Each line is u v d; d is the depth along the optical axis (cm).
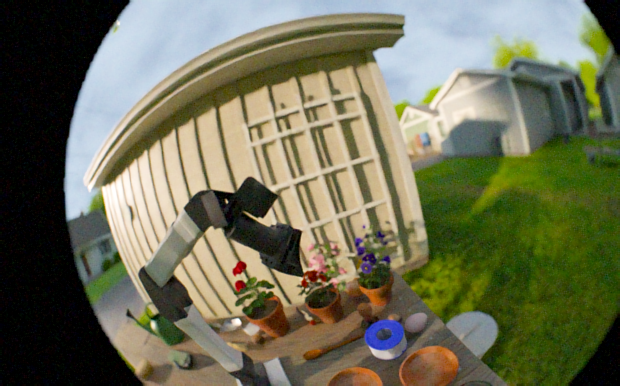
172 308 15.9
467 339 55.2
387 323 41.2
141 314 84.5
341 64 139.0
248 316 45.6
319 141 141.5
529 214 164.2
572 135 388.9
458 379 20.2
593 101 1352.7
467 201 280.0
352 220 153.7
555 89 379.8
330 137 143.3
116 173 76.6
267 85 126.1
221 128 120.0
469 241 177.7
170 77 69.6
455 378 20.9
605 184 80.5
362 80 144.8
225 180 123.6
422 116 1144.8
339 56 137.6
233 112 121.3
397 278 70.7
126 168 83.6
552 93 406.4
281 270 31.9
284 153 135.8
